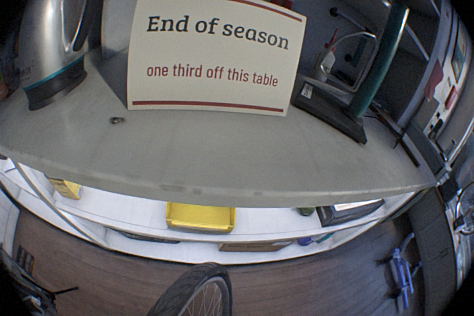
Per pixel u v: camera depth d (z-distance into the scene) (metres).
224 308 0.504
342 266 0.816
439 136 1.014
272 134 0.202
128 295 0.492
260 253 0.748
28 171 0.162
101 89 0.197
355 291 0.669
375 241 0.974
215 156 0.158
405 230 1.084
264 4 0.149
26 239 0.304
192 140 0.166
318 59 0.410
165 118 0.180
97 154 0.124
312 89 0.328
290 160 0.178
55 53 0.111
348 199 0.177
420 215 1.025
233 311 0.577
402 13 0.104
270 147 0.185
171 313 0.171
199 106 0.200
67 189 0.267
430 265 0.564
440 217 0.696
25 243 0.278
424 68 0.297
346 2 0.365
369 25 0.430
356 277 0.749
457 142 0.672
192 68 0.174
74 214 0.280
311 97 0.288
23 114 0.111
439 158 0.541
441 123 0.657
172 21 0.138
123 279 0.543
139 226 0.331
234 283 0.692
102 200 0.339
